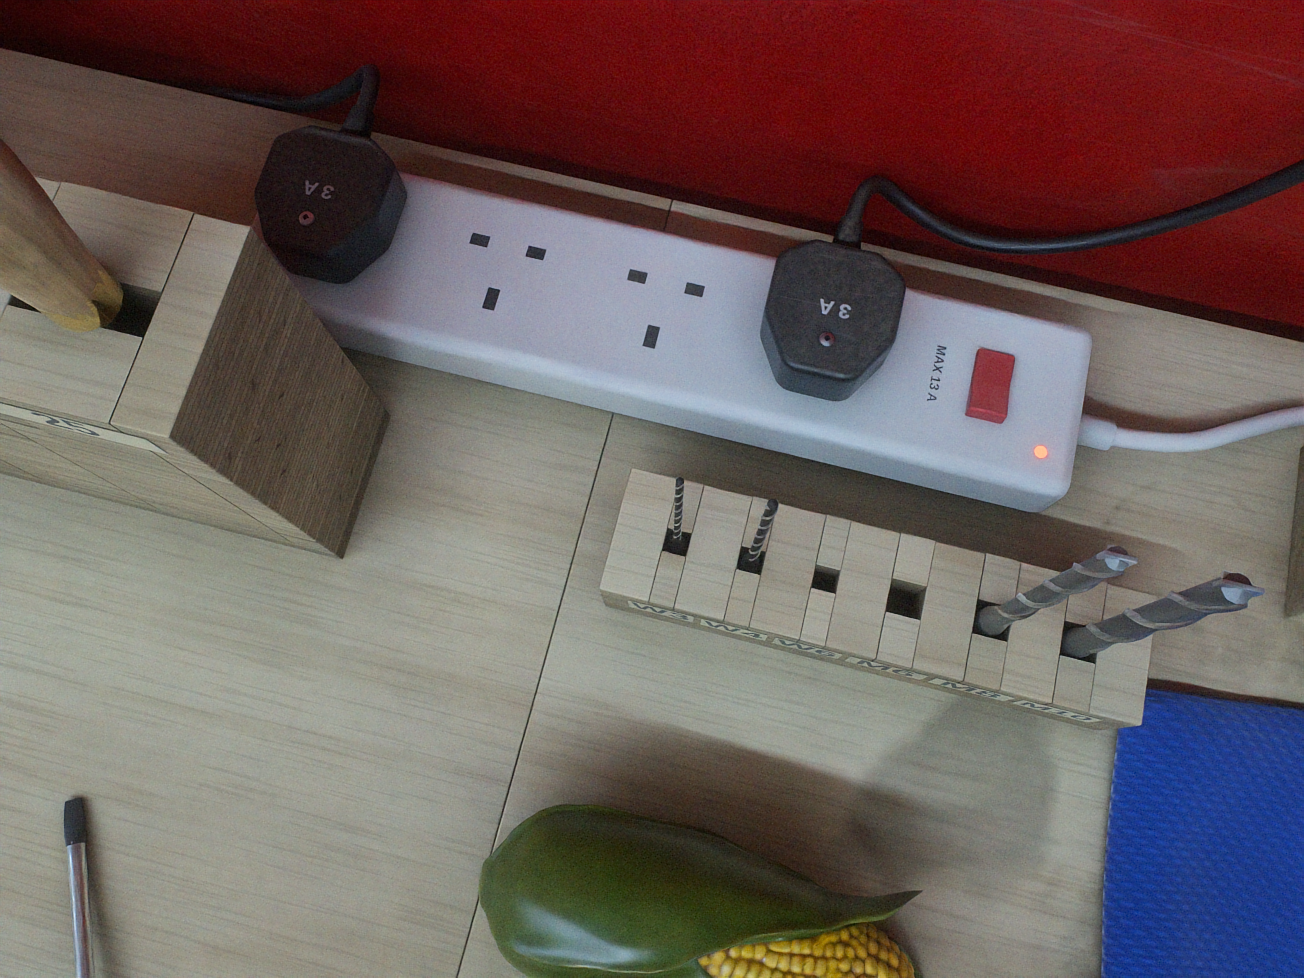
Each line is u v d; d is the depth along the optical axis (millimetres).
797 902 318
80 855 365
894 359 383
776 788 376
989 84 355
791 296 363
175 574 396
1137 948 352
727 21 358
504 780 377
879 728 381
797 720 382
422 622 391
